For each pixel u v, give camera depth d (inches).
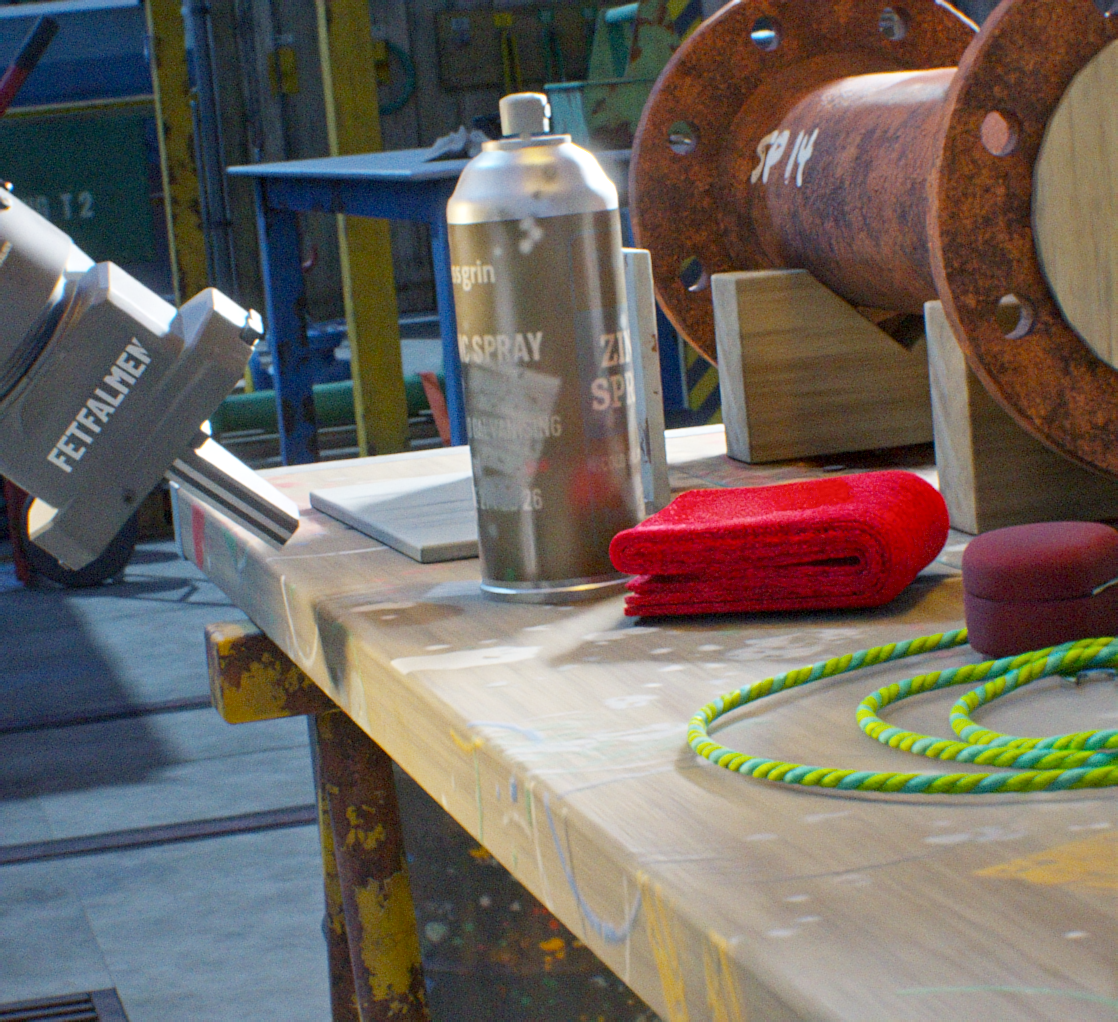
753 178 63.83
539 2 553.92
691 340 65.11
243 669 57.36
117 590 268.43
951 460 51.28
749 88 64.74
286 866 164.94
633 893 31.82
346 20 279.63
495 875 79.91
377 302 282.86
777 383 62.27
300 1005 139.01
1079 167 47.83
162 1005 140.91
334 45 279.62
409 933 57.79
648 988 31.67
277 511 51.17
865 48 65.20
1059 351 48.27
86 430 49.65
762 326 62.08
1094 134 47.83
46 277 48.58
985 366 48.07
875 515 44.24
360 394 283.74
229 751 196.17
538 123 48.21
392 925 57.62
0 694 223.51
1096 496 50.89
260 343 539.07
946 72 57.57
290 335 222.67
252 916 155.25
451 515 56.57
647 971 31.62
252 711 57.48
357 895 57.75
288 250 222.02
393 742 44.68
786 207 61.87
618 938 32.68
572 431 47.82
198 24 541.79
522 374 47.72
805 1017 26.44
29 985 146.13
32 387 48.98
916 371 62.88
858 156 57.93
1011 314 50.25
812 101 62.68
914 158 55.05
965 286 47.82
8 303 48.19
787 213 61.88
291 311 222.51
